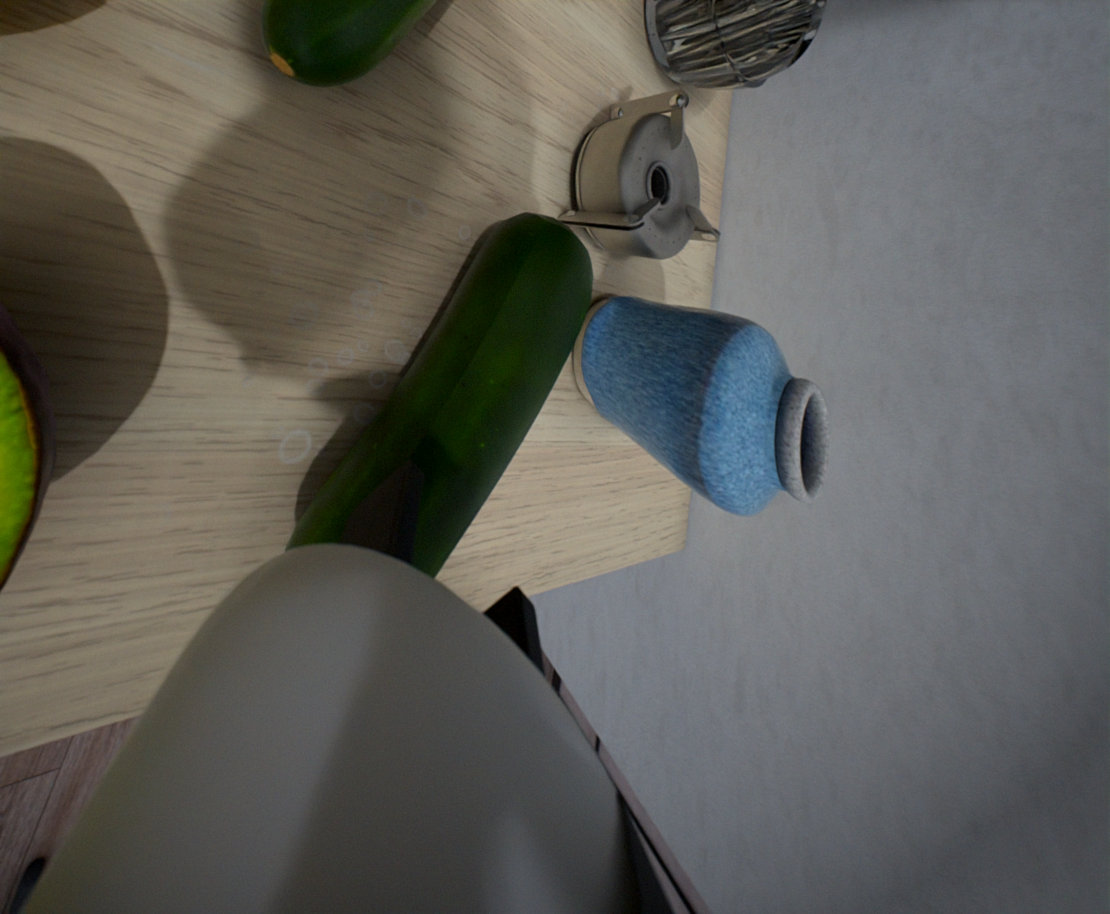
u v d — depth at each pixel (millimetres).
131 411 94
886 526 178
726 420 123
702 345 138
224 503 104
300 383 116
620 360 158
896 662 164
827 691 176
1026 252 173
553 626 283
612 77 217
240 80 111
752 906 172
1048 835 130
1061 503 147
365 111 132
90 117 93
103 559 90
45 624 84
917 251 201
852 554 183
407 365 136
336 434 121
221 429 104
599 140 180
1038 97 186
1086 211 165
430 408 105
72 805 695
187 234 102
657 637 232
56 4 90
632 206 161
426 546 92
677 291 244
